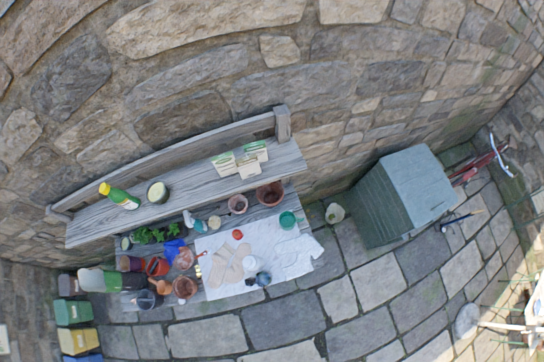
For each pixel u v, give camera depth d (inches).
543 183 35.00
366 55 20.88
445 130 54.60
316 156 43.24
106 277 24.72
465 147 81.55
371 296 59.05
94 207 27.65
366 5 13.71
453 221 57.48
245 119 24.49
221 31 14.10
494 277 49.54
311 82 23.18
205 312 61.38
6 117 7.96
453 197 40.32
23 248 29.93
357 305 58.41
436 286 55.78
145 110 18.96
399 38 18.27
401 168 45.28
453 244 61.55
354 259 65.72
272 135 30.92
